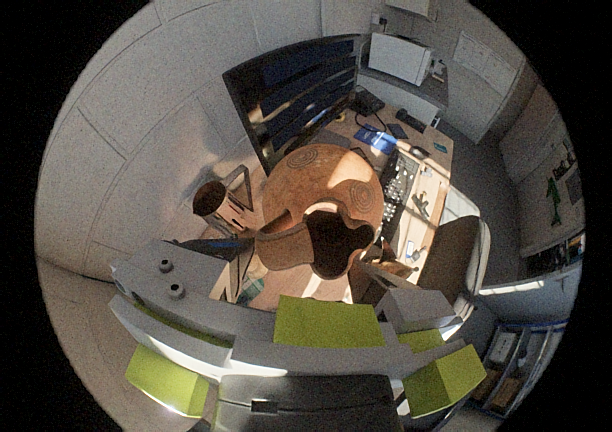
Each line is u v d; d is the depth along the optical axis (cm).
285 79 26.5
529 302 37.8
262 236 10.0
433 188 55.7
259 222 55.4
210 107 32.1
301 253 10.3
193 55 17.5
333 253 12.2
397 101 72.7
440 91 60.9
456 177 140.2
